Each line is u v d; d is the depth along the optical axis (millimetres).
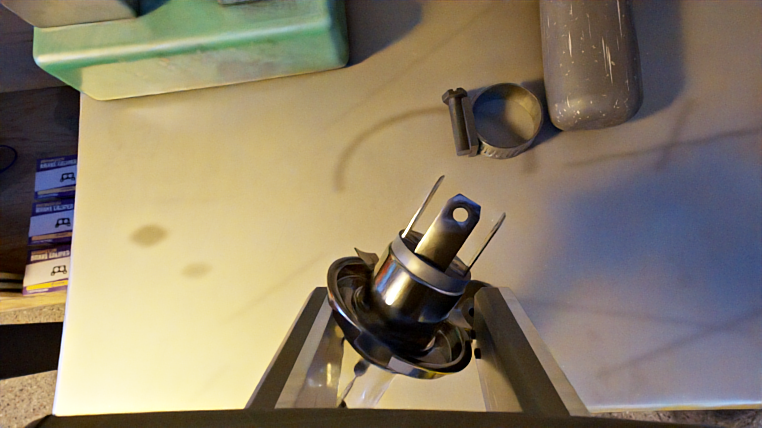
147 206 205
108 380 188
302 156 201
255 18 179
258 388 73
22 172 1027
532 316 173
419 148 195
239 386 181
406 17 211
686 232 174
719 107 184
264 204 198
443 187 190
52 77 1097
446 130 196
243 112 210
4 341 384
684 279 170
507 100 195
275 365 78
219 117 211
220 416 51
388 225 189
